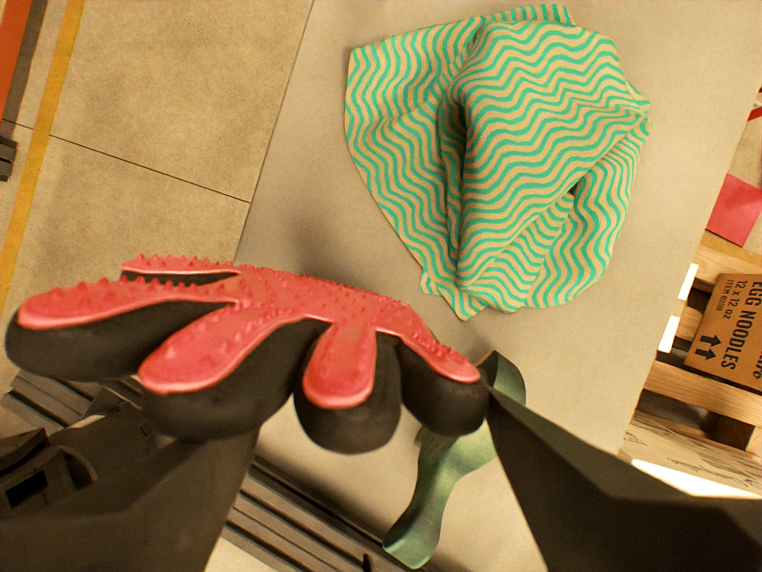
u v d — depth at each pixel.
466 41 0.287
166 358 0.082
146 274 0.165
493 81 0.248
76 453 0.217
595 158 0.261
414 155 0.296
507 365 0.280
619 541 0.064
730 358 0.938
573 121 0.262
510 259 0.302
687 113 0.308
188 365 0.082
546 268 0.310
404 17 0.293
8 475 0.167
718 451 1.017
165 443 0.276
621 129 0.263
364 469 0.322
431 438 0.283
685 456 0.760
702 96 0.307
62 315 0.087
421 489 0.258
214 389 0.080
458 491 0.327
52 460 0.178
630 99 0.294
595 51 0.273
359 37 0.293
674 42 0.303
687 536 0.052
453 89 0.258
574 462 0.077
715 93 0.307
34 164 1.093
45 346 0.084
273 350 0.100
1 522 0.050
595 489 0.070
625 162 0.288
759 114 0.908
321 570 0.296
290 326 0.123
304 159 0.299
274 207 0.301
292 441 0.318
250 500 0.290
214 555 0.323
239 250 0.303
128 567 0.063
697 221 0.315
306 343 0.119
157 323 0.102
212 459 0.087
